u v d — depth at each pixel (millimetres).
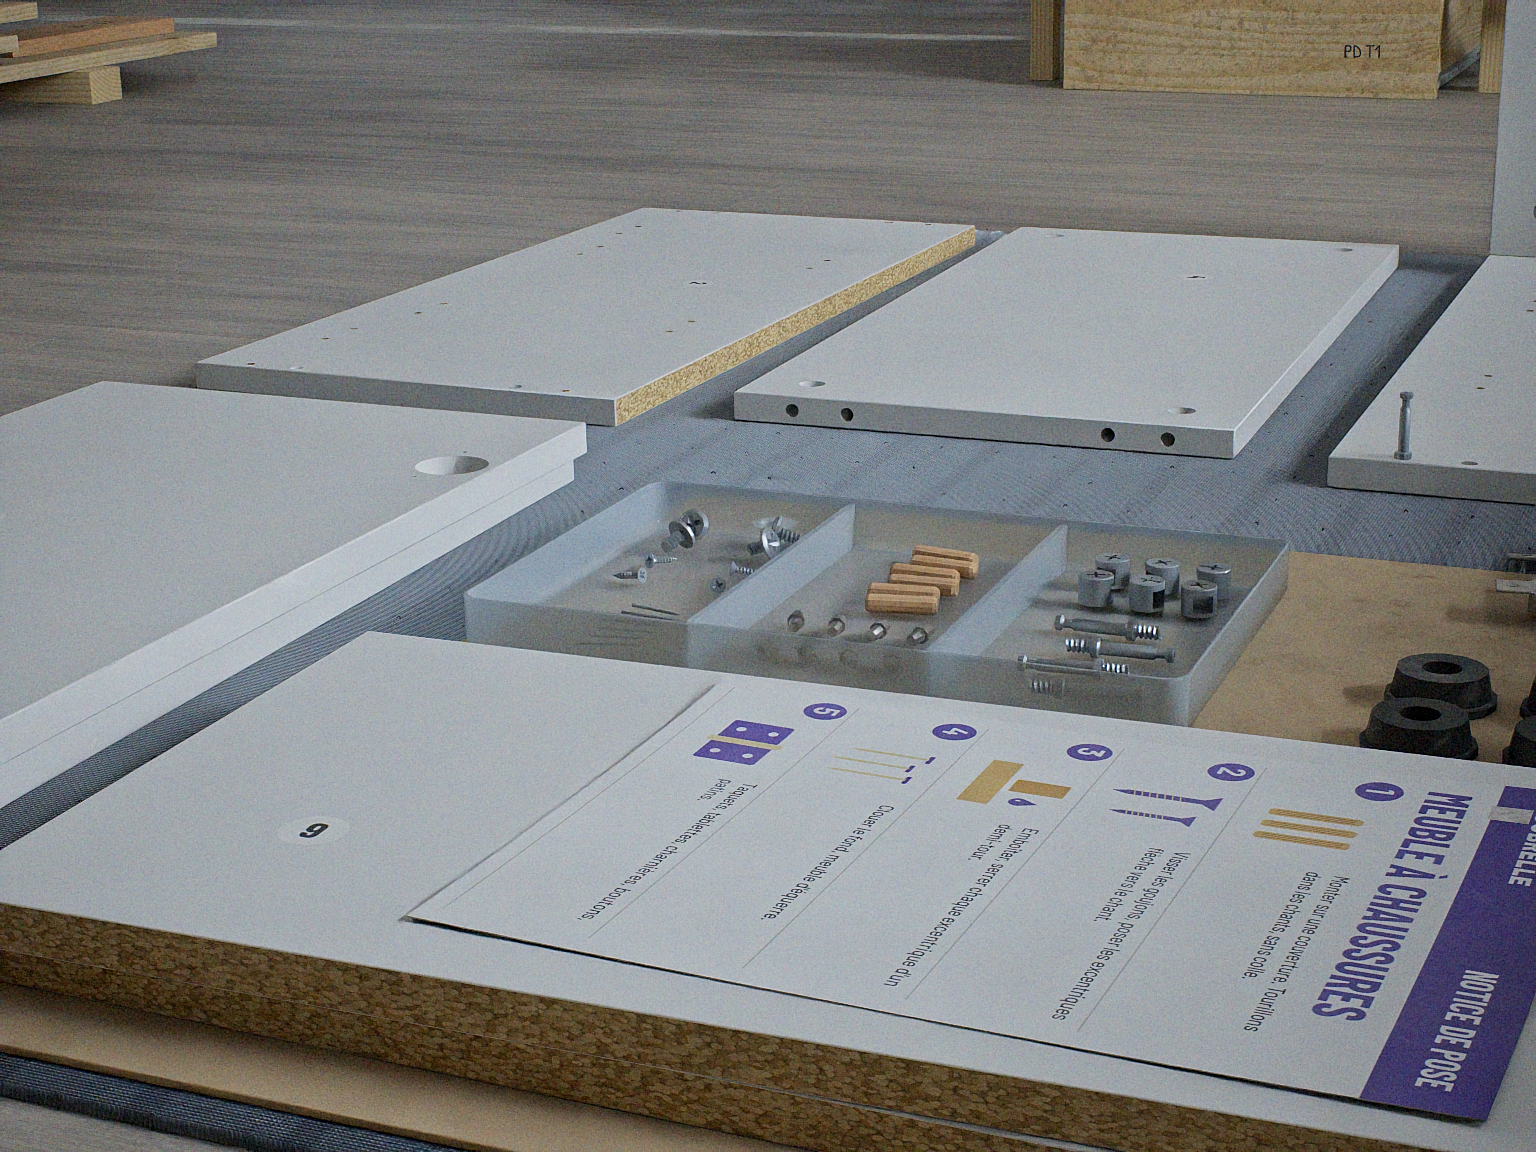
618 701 883
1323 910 710
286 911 722
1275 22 2811
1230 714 950
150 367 1593
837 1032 647
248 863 755
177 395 1355
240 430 1278
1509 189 1751
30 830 872
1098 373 1438
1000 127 2616
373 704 884
